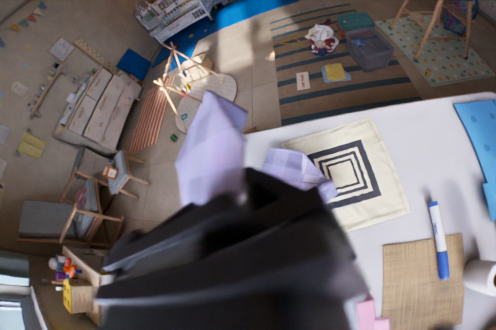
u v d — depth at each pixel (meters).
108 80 2.004
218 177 0.111
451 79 0.827
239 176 0.097
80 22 1.778
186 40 2.892
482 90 0.674
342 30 1.312
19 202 1.045
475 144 0.197
